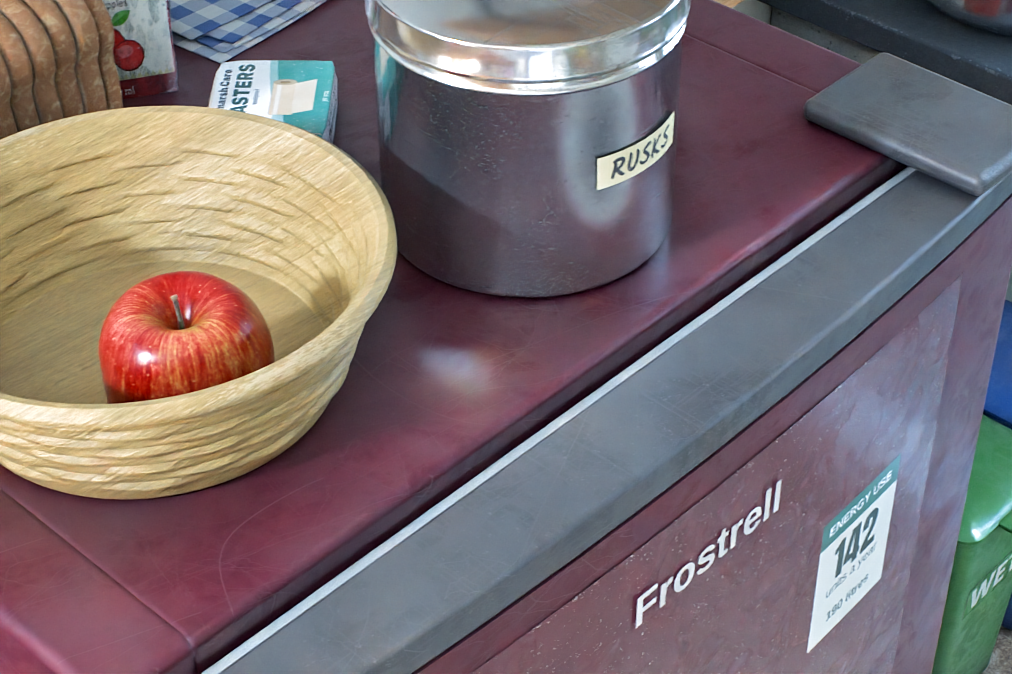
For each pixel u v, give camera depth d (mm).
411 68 803
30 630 708
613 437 792
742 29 1039
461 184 825
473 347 833
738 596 894
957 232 914
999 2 1706
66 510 757
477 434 790
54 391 804
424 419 797
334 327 732
